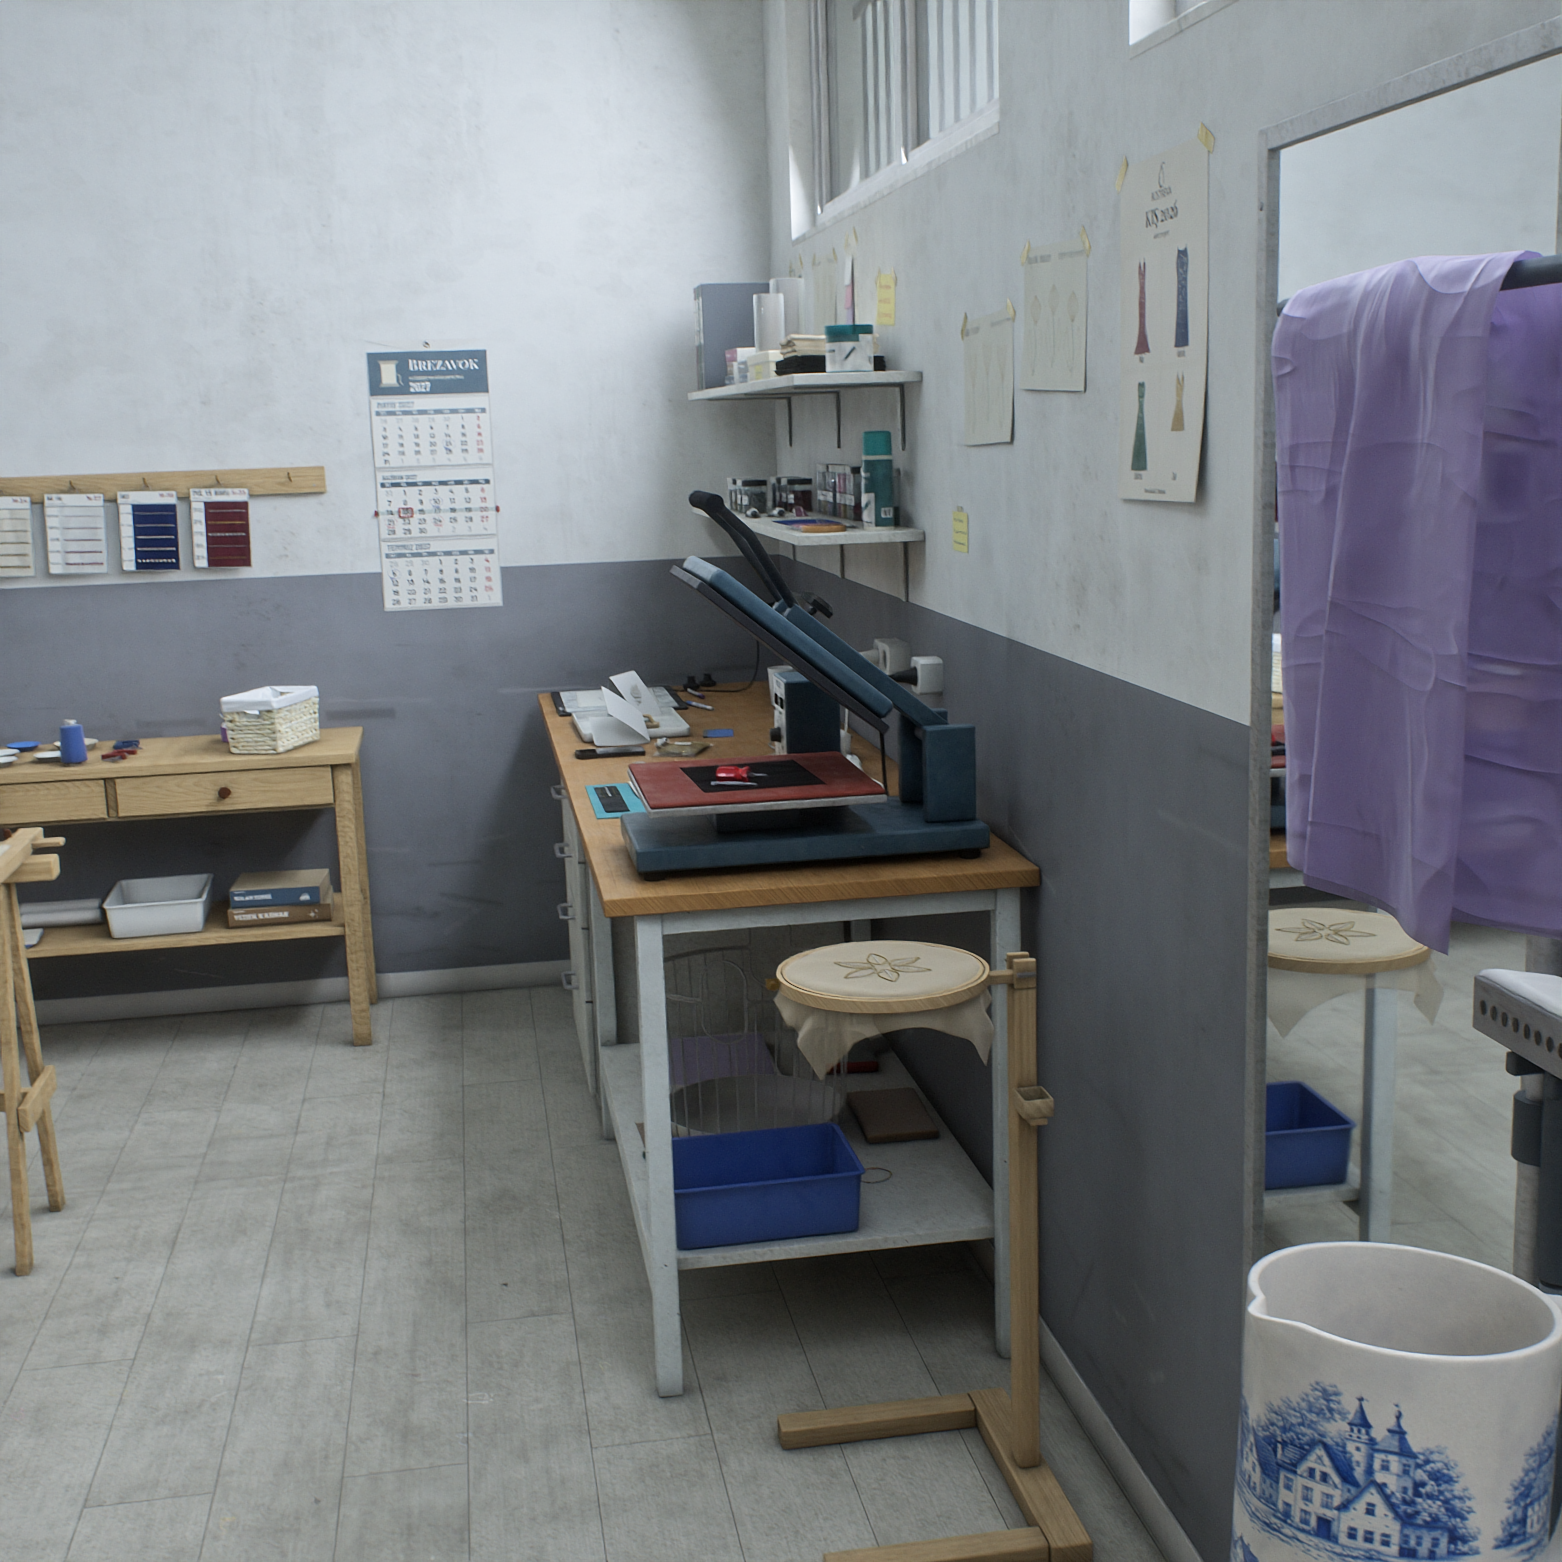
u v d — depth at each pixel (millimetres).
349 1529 2762
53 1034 5142
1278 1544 916
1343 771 1272
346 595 5164
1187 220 2271
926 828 3086
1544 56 1502
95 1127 4429
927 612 3676
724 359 4925
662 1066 3005
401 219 5014
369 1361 3263
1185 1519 2564
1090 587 2710
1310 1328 896
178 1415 3103
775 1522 2744
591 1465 2912
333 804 4834
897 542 3891
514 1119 4390
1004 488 3105
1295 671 1379
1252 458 2131
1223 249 2174
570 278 5113
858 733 4408
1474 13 1622
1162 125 2333
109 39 4820
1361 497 1236
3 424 4941
